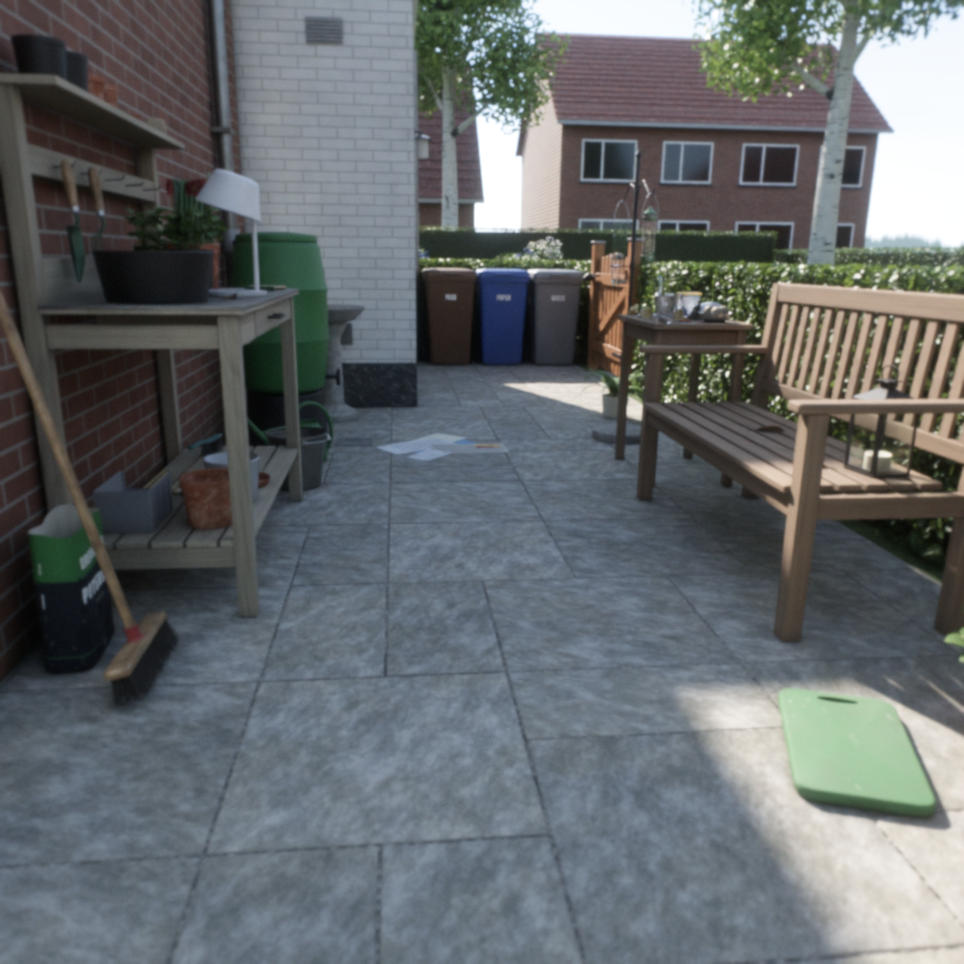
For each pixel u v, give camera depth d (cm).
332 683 197.2
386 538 298.9
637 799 156.1
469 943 122.8
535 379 697.3
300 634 222.4
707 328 351.3
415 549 288.2
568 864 139.1
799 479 209.7
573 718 183.4
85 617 197.9
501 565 274.2
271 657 209.5
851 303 277.9
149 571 265.2
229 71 481.3
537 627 228.5
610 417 529.5
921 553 283.5
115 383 277.0
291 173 514.4
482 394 617.6
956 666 209.3
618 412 414.9
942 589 226.8
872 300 265.6
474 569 270.4
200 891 132.2
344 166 516.4
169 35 351.2
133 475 294.2
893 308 254.4
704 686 197.8
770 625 231.6
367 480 376.2
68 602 194.7
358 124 510.6
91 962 118.8
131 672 184.3
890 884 135.6
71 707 185.3
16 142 194.1
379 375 553.3
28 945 121.5
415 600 245.4
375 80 504.9
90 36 259.3
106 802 153.4
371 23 496.2
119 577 260.0
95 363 259.0
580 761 167.7
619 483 376.5
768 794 158.1
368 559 278.0
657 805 154.5
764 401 343.3
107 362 269.7
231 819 149.1
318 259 420.0
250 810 151.6
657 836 146.2
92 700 188.3
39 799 154.0
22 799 153.9
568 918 127.7
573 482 377.2
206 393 408.4
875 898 132.6
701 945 123.1
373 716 183.2
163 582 256.5
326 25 493.5
